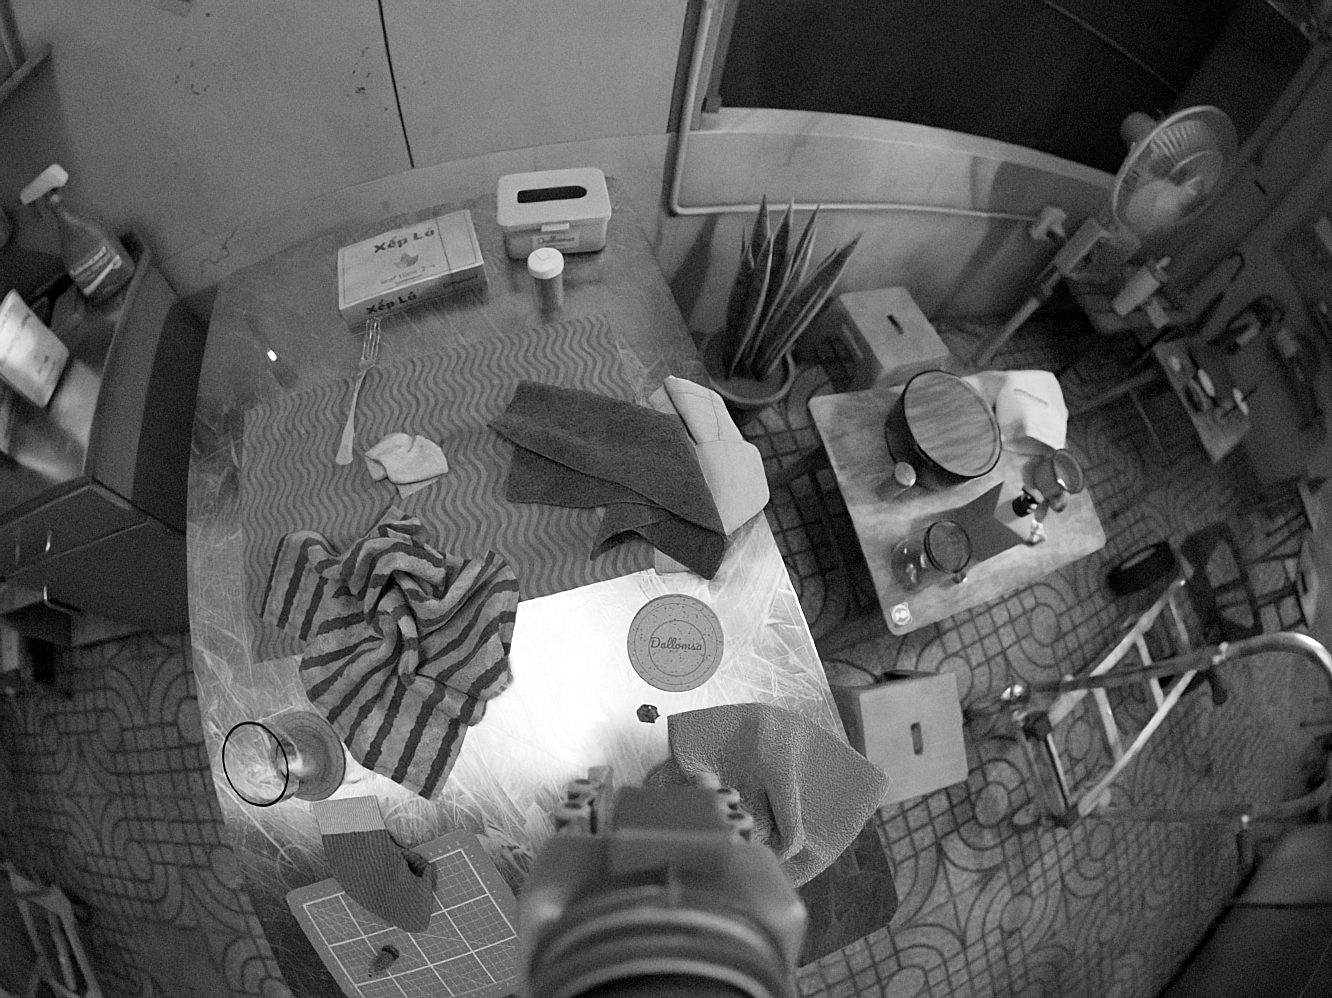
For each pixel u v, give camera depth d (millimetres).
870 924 406
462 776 426
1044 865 1064
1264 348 1651
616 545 525
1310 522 1260
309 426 532
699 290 1270
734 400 1256
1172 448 1766
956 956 950
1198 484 1722
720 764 457
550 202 613
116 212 465
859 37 1406
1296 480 1460
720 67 1388
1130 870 1048
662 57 667
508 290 635
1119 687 1302
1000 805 1135
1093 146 2028
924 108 1765
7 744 660
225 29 344
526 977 102
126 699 908
